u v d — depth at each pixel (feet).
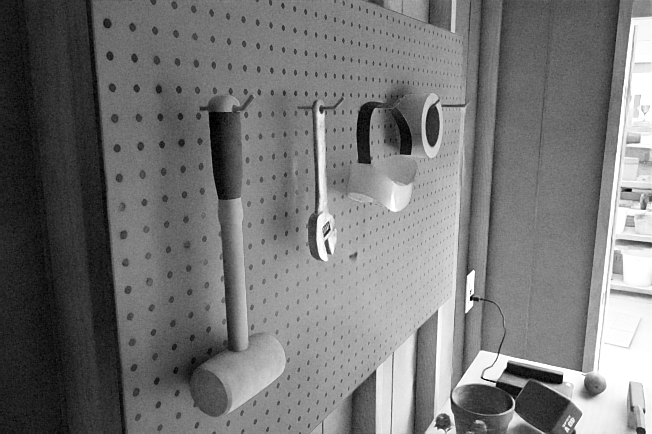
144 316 1.687
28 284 1.934
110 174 1.526
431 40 3.593
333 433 4.182
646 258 15.694
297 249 2.418
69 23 1.744
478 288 7.113
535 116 6.521
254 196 2.108
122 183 1.564
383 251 3.256
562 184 6.504
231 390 1.755
